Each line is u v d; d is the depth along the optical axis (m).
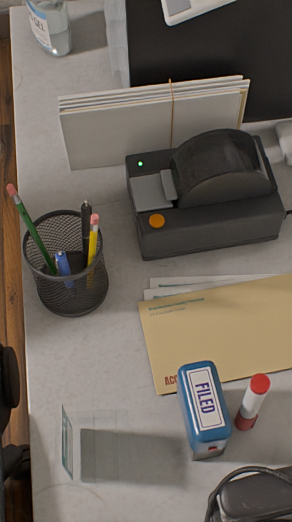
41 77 0.903
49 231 0.786
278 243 0.776
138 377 0.699
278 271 0.758
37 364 0.707
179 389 0.617
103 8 0.967
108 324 0.728
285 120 0.864
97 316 0.733
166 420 0.677
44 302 0.730
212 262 0.764
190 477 0.650
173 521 0.631
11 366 0.805
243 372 0.696
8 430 1.400
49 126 0.862
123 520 0.631
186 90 0.750
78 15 0.960
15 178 1.711
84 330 0.725
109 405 0.685
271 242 0.777
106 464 0.656
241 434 0.670
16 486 1.345
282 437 0.668
